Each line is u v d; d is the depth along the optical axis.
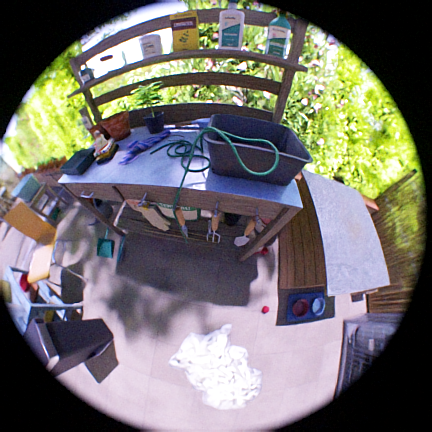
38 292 0.590
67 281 0.878
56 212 1.285
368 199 0.847
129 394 0.414
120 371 0.528
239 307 0.892
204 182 0.388
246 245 0.968
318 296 0.857
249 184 0.386
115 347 0.645
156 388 0.491
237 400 0.427
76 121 0.998
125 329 0.751
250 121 0.398
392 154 0.519
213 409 0.400
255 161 0.318
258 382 0.514
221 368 0.598
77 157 0.518
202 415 0.364
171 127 0.609
